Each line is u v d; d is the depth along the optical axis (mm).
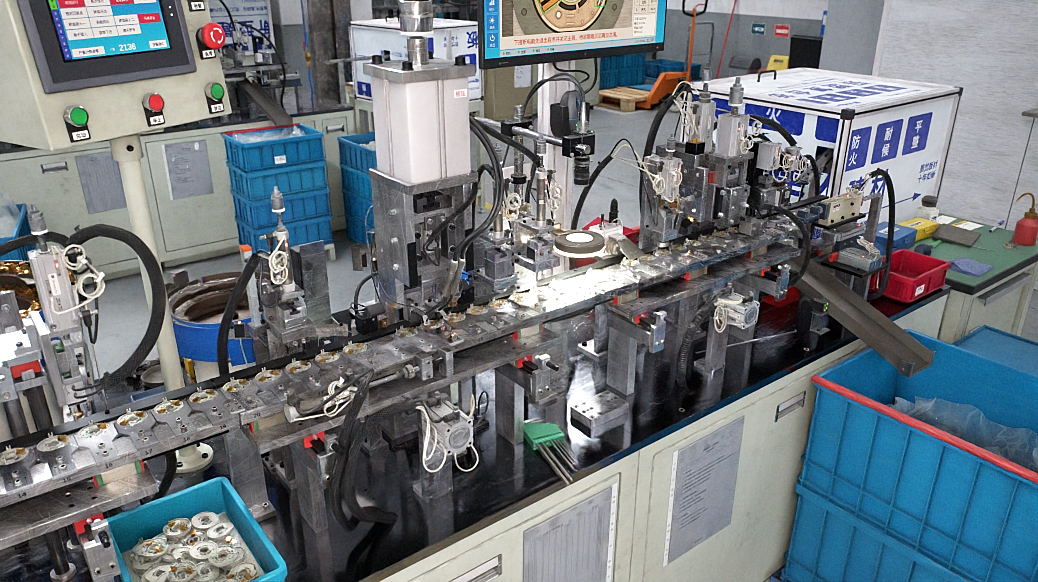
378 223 1319
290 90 5284
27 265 1443
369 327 1357
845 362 1864
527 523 1382
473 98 4987
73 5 1052
